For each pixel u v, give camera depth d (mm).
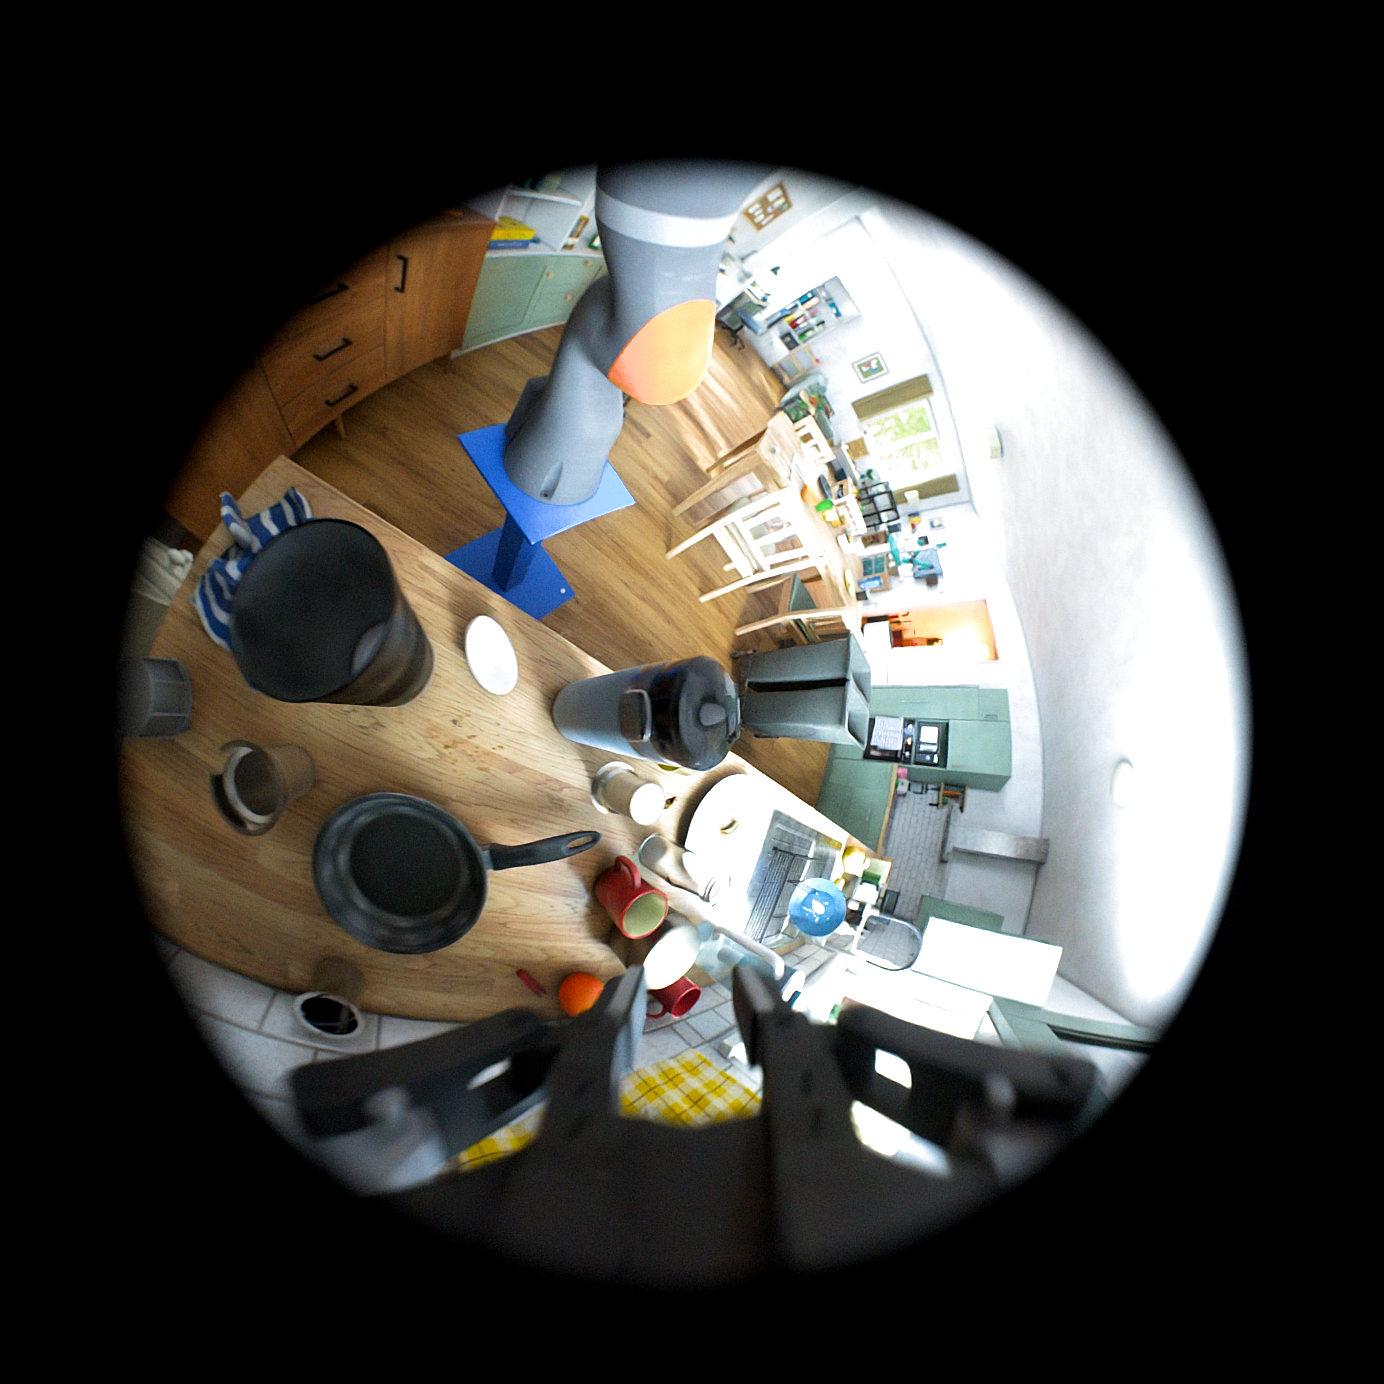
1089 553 615
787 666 1580
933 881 2223
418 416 539
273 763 93
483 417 735
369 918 176
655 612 1526
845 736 1366
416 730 239
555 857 307
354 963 156
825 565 1445
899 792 2745
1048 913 994
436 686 252
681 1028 413
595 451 383
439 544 785
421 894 230
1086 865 720
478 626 255
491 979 277
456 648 263
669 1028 405
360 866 185
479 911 251
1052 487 734
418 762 242
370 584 133
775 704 1590
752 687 1903
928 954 866
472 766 284
